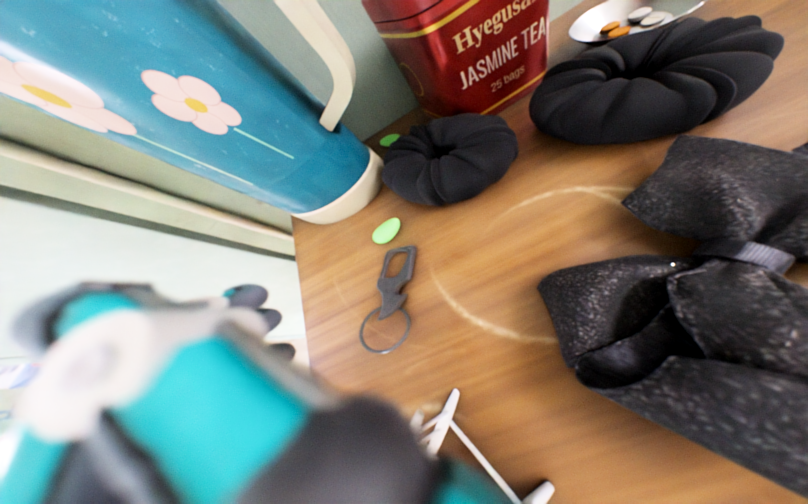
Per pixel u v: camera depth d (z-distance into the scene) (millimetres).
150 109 104
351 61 130
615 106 117
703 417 54
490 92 178
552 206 135
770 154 86
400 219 183
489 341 112
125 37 87
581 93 131
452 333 121
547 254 122
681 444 74
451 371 112
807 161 78
